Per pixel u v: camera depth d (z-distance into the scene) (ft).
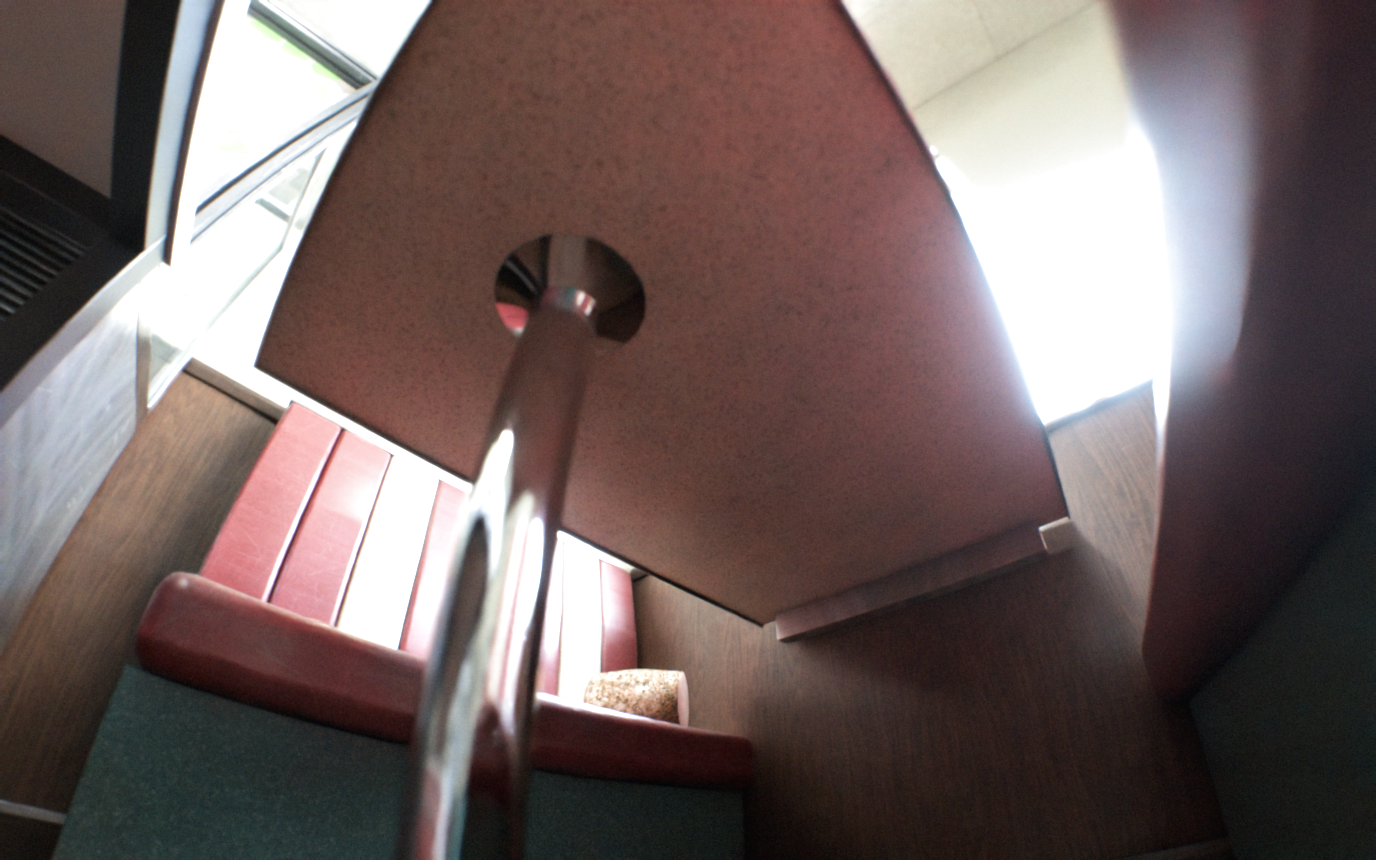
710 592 3.569
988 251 4.875
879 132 1.191
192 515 2.689
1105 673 2.437
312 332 1.662
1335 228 0.235
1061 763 2.394
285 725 1.609
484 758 0.790
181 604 1.353
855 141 1.218
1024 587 2.974
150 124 0.940
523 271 1.514
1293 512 0.522
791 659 3.930
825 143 1.228
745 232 1.468
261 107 1.958
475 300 1.631
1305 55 0.175
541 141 1.206
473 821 0.727
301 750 1.619
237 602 1.525
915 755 2.982
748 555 3.140
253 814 1.386
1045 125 4.079
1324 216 0.235
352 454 3.450
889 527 2.900
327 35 4.791
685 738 3.084
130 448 2.444
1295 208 0.253
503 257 1.504
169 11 0.736
